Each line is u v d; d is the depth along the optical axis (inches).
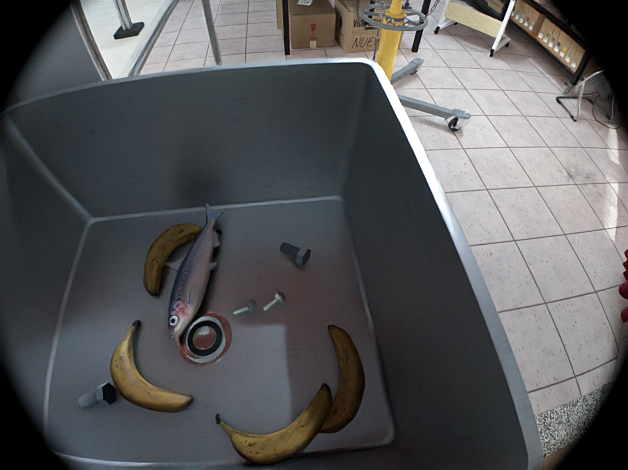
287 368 16.19
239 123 16.67
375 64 14.37
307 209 22.18
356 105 16.49
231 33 90.60
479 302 7.74
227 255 19.97
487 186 55.57
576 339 39.47
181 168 18.78
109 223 21.27
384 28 49.68
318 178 21.08
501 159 59.93
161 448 13.79
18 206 14.82
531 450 5.73
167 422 14.49
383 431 14.52
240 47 84.77
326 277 19.19
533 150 62.08
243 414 14.88
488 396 7.33
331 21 78.60
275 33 90.28
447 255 9.17
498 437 6.84
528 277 45.13
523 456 5.84
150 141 16.76
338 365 16.31
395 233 13.19
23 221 15.16
